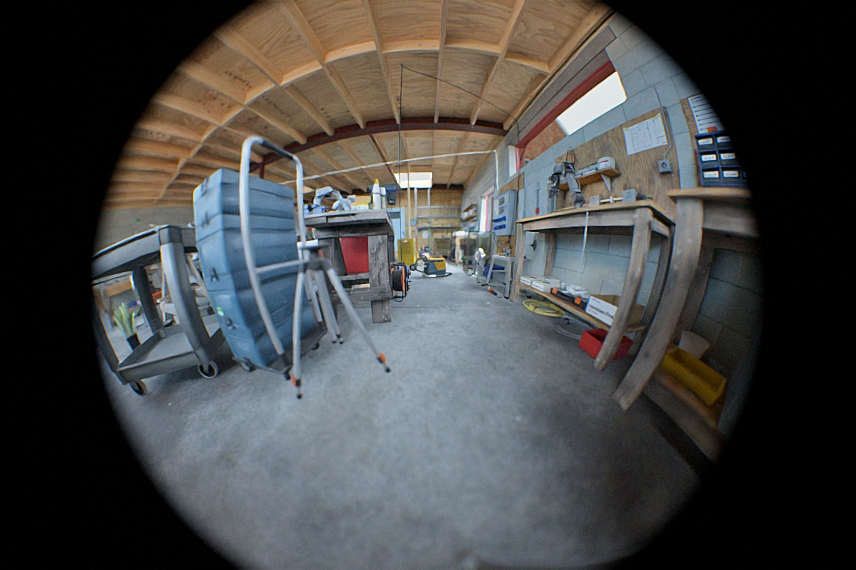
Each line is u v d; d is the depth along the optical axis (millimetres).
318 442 350
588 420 355
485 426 437
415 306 1499
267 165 2014
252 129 1098
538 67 619
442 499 234
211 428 212
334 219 936
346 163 3137
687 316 249
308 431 377
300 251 1459
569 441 313
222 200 270
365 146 2567
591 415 368
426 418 481
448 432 428
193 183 1132
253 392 452
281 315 591
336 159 2861
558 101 842
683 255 164
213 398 326
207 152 886
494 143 2309
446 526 167
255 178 376
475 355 811
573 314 1196
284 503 141
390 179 4488
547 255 1442
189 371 364
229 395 383
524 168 1717
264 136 1368
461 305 1509
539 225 1085
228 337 428
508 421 442
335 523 142
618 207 424
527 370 668
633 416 276
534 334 964
